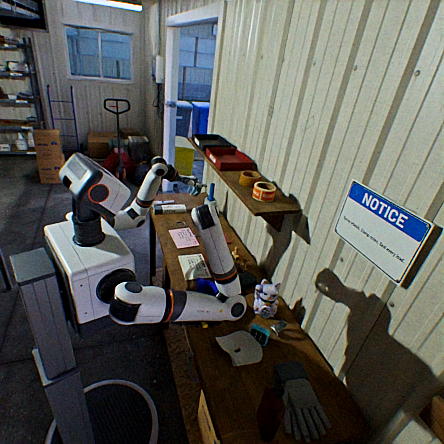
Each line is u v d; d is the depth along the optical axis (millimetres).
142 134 5815
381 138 865
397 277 836
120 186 777
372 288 949
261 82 1511
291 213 1231
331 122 1050
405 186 814
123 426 1440
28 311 796
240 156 1714
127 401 1542
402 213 808
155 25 4121
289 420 941
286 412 961
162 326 2100
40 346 874
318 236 1184
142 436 1412
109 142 4681
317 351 1198
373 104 892
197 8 2309
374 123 897
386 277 875
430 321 774
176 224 1925
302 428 911
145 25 4871
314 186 1174
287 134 1301
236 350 1159
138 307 767
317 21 1075
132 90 5355
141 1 3976
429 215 750
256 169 1598
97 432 1404
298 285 1338
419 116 766
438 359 747
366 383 999
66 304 886
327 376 1105
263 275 1583
